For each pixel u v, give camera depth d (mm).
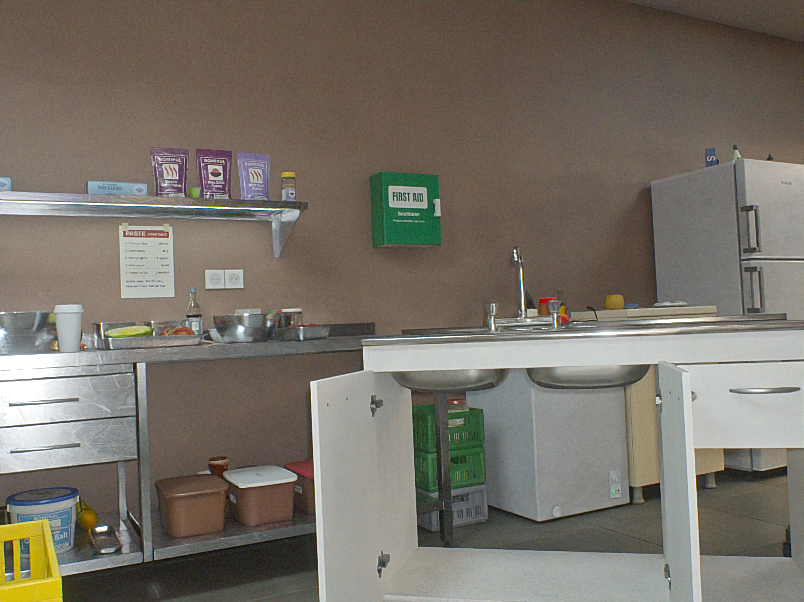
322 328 2804
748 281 3948
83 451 2388
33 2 3029
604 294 4375
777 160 5186
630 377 1961
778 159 5191
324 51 3624
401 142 3796
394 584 2157
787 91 5281
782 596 1919
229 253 3357
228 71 3397
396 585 2148
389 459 2250
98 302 3090
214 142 3350
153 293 3192
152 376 3175
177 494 2583
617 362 1930
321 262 3561
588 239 4340
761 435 1644
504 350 2007
